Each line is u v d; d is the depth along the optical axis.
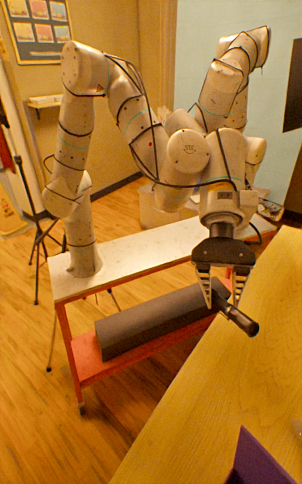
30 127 2.688
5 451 1.434
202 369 0.759
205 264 0.549
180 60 2.778
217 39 2.497
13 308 2.140
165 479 0.590
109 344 1.464
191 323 1.683
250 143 1.290
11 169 2.852
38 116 2.711
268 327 0.866
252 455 0.485
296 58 1.780
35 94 2.646
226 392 0.714
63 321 1.178
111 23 3.071
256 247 2.670
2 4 2.291
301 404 0.698
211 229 0.574
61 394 1.614
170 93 3.398
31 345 1.874
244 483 0.545
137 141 0.714
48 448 1.426
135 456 0.618
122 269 1.242
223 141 0.598
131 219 3.176
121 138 3.645
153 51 3.348
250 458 0.493
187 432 0.648
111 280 1.186
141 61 3.506
